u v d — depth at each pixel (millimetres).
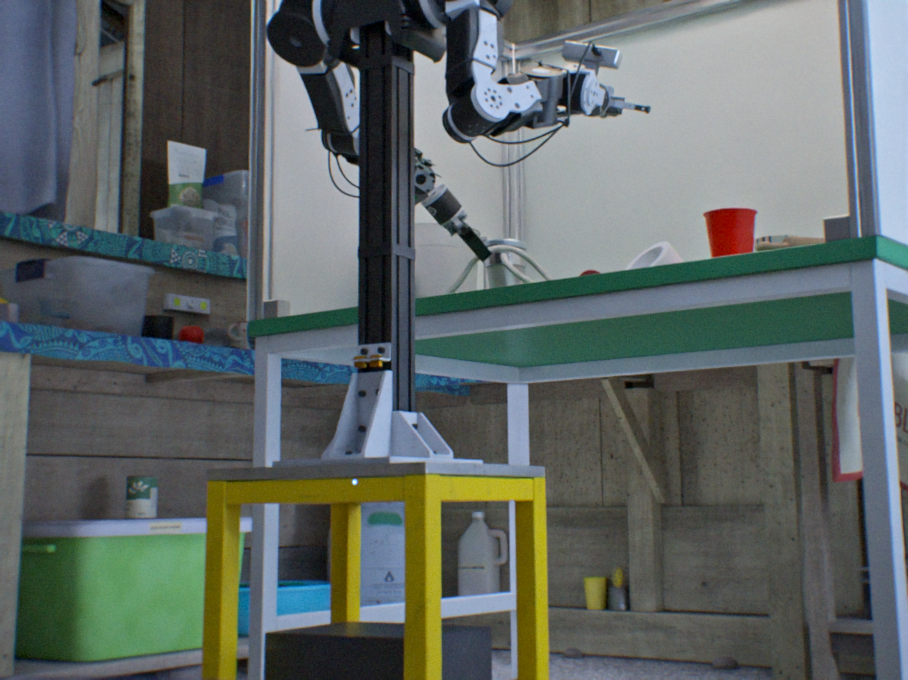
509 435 3258
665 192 3136
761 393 3284
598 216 3241
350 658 1759
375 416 1849
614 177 3228
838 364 2999
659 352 2992
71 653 3144
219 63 4650
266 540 2544
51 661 3173
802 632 3143
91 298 3728
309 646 1795
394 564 3964
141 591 3250
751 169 3007
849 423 2930
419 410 4451
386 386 1880
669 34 3188
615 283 2125
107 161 5659
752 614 3649
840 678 3283
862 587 3113
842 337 2764
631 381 3900
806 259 1933
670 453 3864
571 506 4042
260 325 2611
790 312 2398
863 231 1896
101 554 3164
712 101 3092
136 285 3858
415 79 3147
